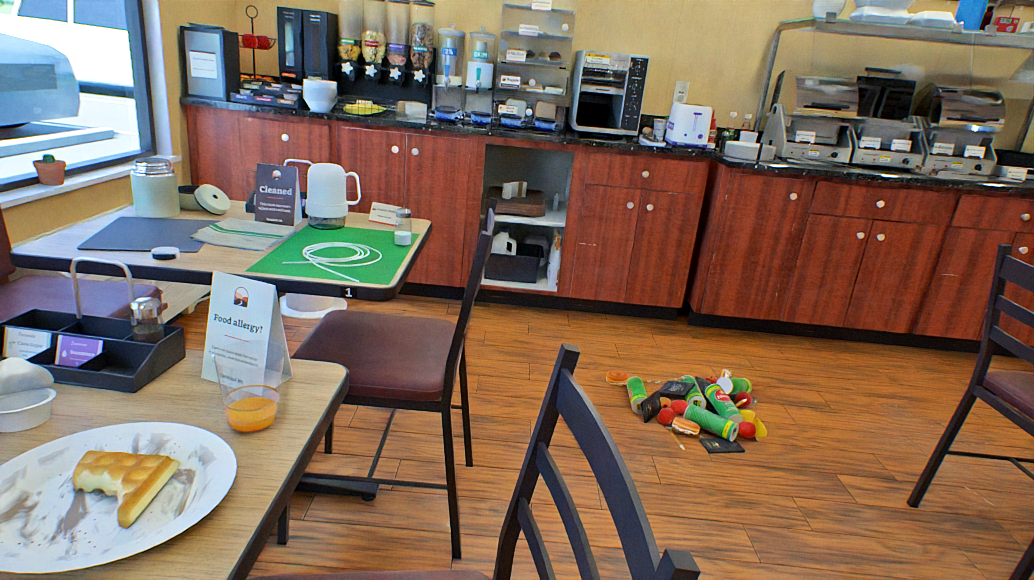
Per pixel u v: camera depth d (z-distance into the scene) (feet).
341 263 4.648
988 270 10.221
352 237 5.307
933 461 6.506
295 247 4.902
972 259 10.168
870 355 10.460
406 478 6.288
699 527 6.029
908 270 10.243
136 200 5.259
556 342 9.723
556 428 7.412
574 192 10.153
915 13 11.059
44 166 7.135
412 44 10.909
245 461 2.392
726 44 11.255
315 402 2.824
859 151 10.435
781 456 7.329
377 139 9.880
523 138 9.741
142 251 4.479
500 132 9.719
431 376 4.951
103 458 2.190
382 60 11.332
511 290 10.708
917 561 5.915
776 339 10.714
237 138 9.979
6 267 6.195
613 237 10.316
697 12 11.097
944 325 10.533
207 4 10.264
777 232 10.079
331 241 5.142
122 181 8.467
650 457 7.041
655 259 10.423
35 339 2.918
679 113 9.830
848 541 6.068
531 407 7.809
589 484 6.477
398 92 11.502
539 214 10.482
